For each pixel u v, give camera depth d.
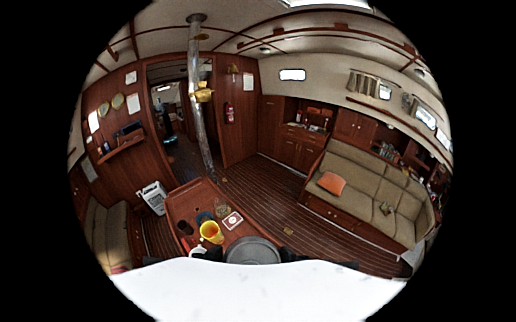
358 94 0.885
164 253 0.691
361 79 0.687
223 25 0.435
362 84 0.728
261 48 0.987
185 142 3.103
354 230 0.913
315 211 1.278
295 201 1.468
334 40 0.490
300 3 0.160
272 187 1.697
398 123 0.631
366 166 1.020
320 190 1.110
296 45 0.820
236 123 1.819
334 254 0.786
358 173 1.074
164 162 1.155
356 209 0.844
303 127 1.708
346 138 1.369
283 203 1.446
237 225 0.503
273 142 2.106
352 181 1.094
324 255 0.806
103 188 0.443
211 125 2.914
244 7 0.244
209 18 0.301
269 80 1.635
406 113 0.478
